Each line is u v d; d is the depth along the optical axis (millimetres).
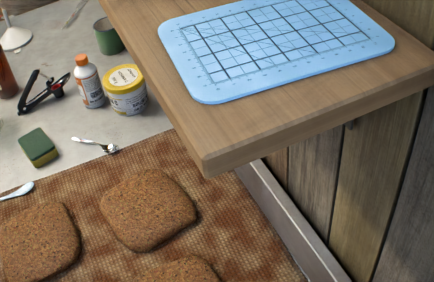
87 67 1131
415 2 389
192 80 369
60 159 1081
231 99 352
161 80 377
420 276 535
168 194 952
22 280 829
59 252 870
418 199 490
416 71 361
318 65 370
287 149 797
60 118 1186
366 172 577
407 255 548
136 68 1160
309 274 805
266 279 824
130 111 1157
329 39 395
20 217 937
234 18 430
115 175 1030
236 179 994
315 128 345
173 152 1065
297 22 418
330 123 349
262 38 403
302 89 355
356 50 381
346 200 655
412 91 372
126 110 1153
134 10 465
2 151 1117
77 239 894
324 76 364
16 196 1008
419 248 518
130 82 1121
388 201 551
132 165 1047
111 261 874
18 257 866
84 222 945
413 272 547
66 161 1075
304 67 370
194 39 411
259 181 879
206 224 920
